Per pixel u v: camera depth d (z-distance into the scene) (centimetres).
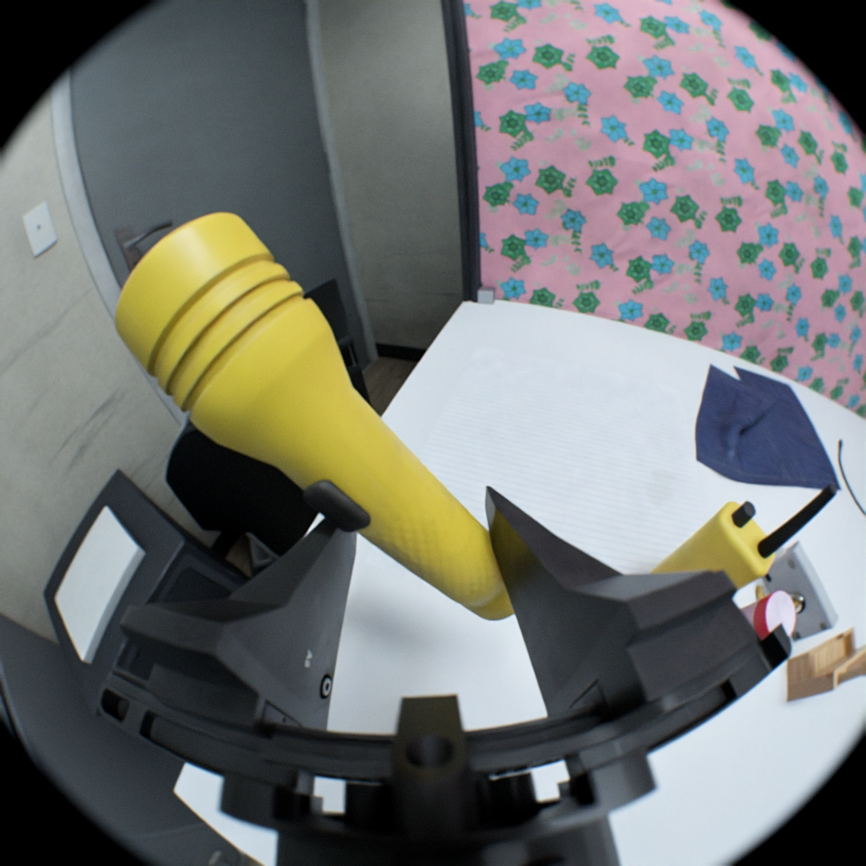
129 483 51.2
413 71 62.6
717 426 33.2
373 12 41.1
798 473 26.3
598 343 48.2
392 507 8.2
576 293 52.9
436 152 87.2
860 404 28.8
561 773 13.5
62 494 40.1
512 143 36.8
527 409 38.8
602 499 29.5
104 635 27.7
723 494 27.4
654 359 44.7
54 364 34.7
